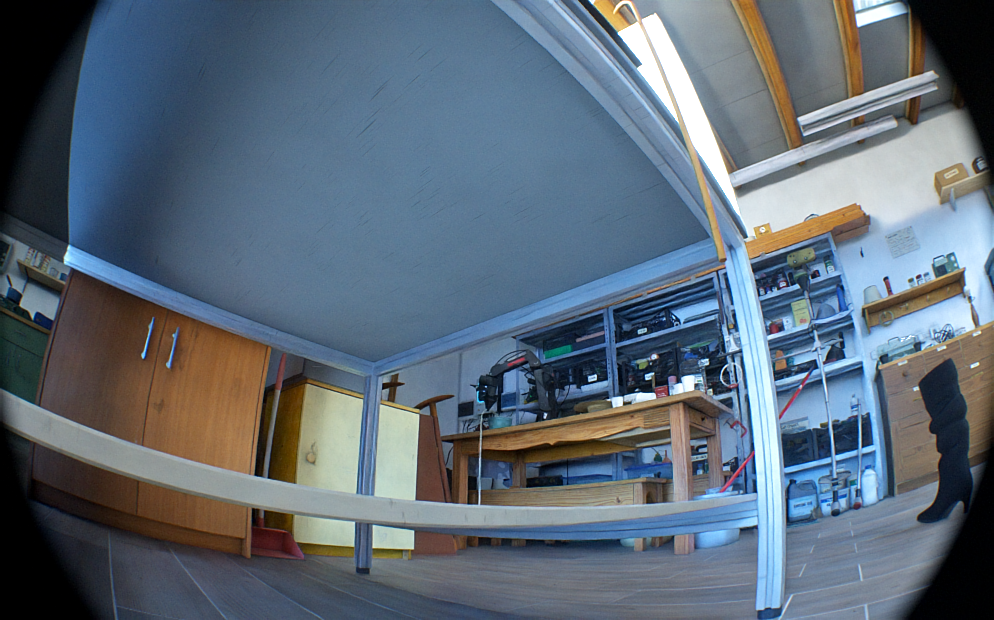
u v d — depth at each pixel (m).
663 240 0.887
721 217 0.731
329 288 1.094
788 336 2.895
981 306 1.883
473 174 0.732
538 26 0.434
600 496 2.473
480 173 0.730
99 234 0.818
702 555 1.612
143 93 0.490
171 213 0.782
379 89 0.566
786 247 2.986
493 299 1.138
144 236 0.848
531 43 0.501
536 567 1.741
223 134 0.608
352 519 0.166
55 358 0.828
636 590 1.041
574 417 2.400
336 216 0.830
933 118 2.369
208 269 1.000
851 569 0.656
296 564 1.238
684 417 2.023
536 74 0.546
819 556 0.936
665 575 1.237
